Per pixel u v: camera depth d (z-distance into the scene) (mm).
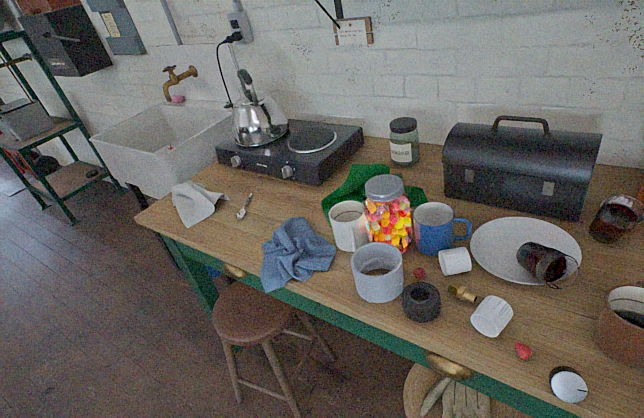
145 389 1584
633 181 904
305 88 1405
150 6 1634
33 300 2200
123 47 1875
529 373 601
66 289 2220
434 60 1072
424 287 725
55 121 2838
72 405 1594
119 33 1867
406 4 1027
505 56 963
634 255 738
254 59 1466
